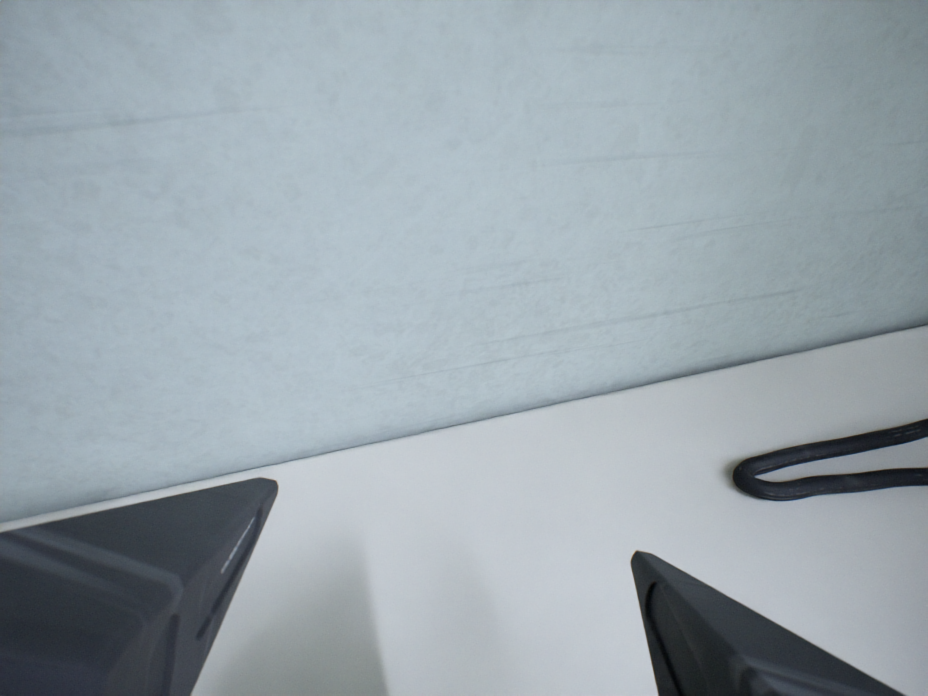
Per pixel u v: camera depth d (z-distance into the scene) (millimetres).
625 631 186
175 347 181
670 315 245
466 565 199
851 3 171
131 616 57
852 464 238
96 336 170
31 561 64
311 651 177
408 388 226
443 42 144
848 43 180
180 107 136
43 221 144
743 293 250
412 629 183
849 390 268
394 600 189
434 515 211
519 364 236
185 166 145
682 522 215
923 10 181
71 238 149
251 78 137
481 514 212
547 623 187
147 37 125
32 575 61
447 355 220
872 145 213
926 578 205
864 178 224
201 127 140
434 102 154
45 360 170
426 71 148
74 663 50
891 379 275
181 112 137
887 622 193
